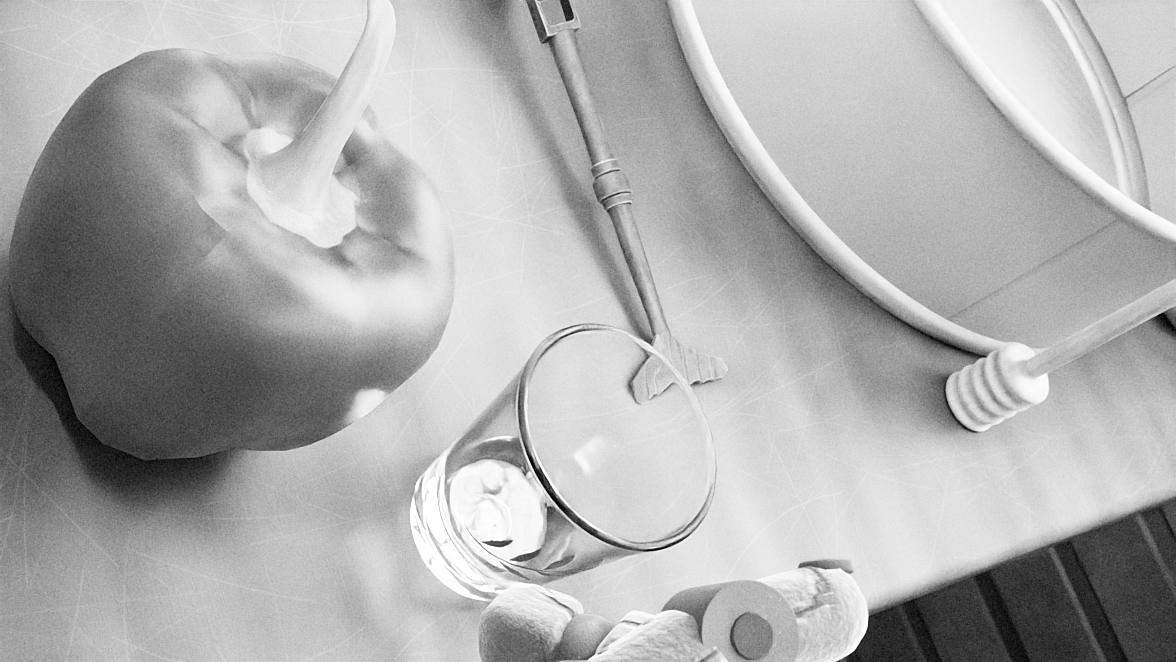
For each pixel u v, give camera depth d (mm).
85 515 323
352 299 296
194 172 288
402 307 304
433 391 387
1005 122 441
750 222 485
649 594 399
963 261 481
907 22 442
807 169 482
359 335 298
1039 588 1002
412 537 366
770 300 475
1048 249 471
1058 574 990
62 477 324
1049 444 525
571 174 448
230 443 308
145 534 329
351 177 325
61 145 296
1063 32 649
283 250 290
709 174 483
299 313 287
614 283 439
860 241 488
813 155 478
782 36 471
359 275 301
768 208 493
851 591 256
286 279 287
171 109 296
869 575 449
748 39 481
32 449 322
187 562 331
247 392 293
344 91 306
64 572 315
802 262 491
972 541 481
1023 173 450
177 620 325
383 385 312
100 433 311
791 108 476
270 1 411
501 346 406
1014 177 452
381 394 317
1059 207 456
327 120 305
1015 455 512
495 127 439
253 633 333
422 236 323
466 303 405
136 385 294
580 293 430
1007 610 1022
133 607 321
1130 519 949
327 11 421
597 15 485
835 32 458
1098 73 649
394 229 320
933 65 443
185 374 289
